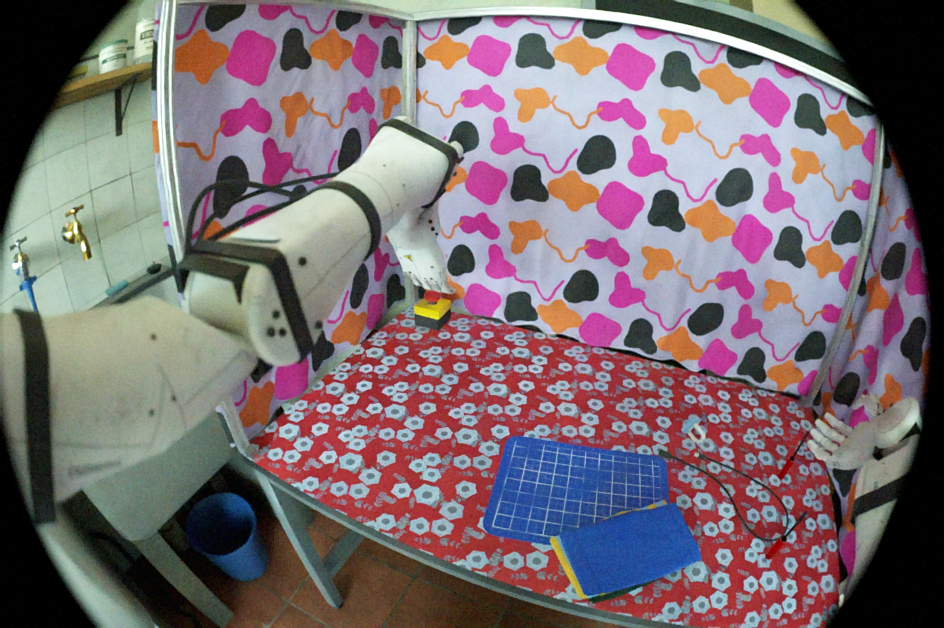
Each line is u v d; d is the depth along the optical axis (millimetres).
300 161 717
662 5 645
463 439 765
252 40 497
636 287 934
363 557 1256
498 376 926
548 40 744
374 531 597
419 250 647
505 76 827
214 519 1160
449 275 1150
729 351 884
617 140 785
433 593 1154
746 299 812
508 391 883
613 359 982
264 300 257
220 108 508
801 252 696
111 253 896
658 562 505
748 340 860
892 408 277
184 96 429
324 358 942
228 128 540
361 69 763
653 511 584
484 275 1092
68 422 123
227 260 262
